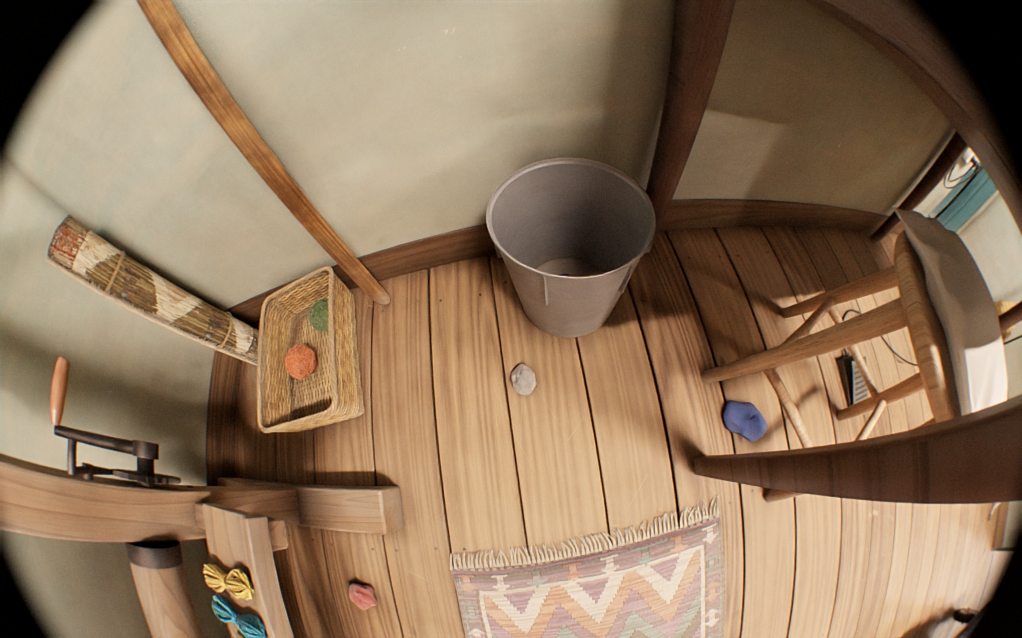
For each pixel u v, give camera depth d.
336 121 0.323
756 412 0.490
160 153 0.211
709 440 0.512
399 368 0.657
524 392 0.588
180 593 0.164
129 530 0.140
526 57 0.281
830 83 0.186
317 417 0.511
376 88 0.291
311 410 0.653
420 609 0.484
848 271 0.545
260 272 0.595
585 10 0.209
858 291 0.290
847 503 0.378
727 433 0.509
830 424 0.454
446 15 0.210
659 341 0.589
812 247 0.590
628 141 0.426
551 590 0.467
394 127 0.361
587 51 0.270
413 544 0.534
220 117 0.211
